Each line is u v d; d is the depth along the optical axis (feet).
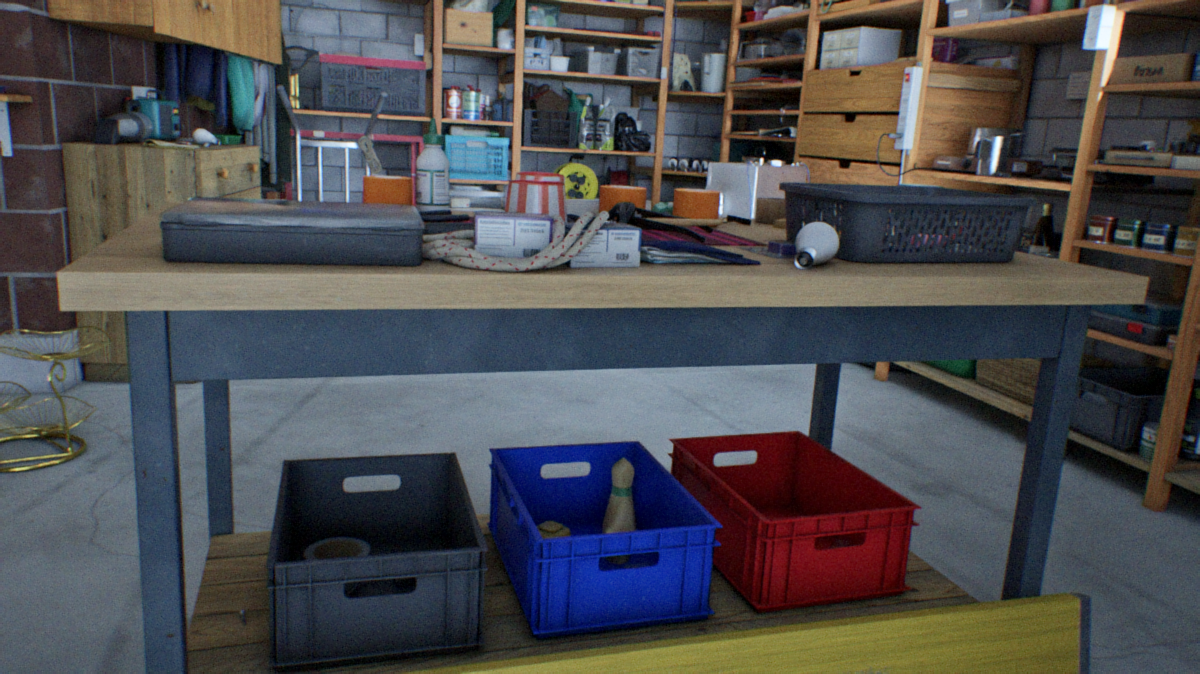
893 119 11.768
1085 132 8.922
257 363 3.387
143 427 3.308
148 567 3.430
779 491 6.314
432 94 15.902
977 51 12.783
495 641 4.543
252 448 8.551
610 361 3.804
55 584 6.013
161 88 12.403
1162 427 8.173
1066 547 7.409
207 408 5.354
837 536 5.818
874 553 5.087
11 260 9.460
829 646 4.268
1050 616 4.642
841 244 4.365
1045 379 4.582
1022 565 4.756
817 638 4.247
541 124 16.704
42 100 9.283
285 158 15.204
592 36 16.759
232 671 4.201
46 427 8.558
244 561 5.212
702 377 11.884
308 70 16.870
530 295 3.481
